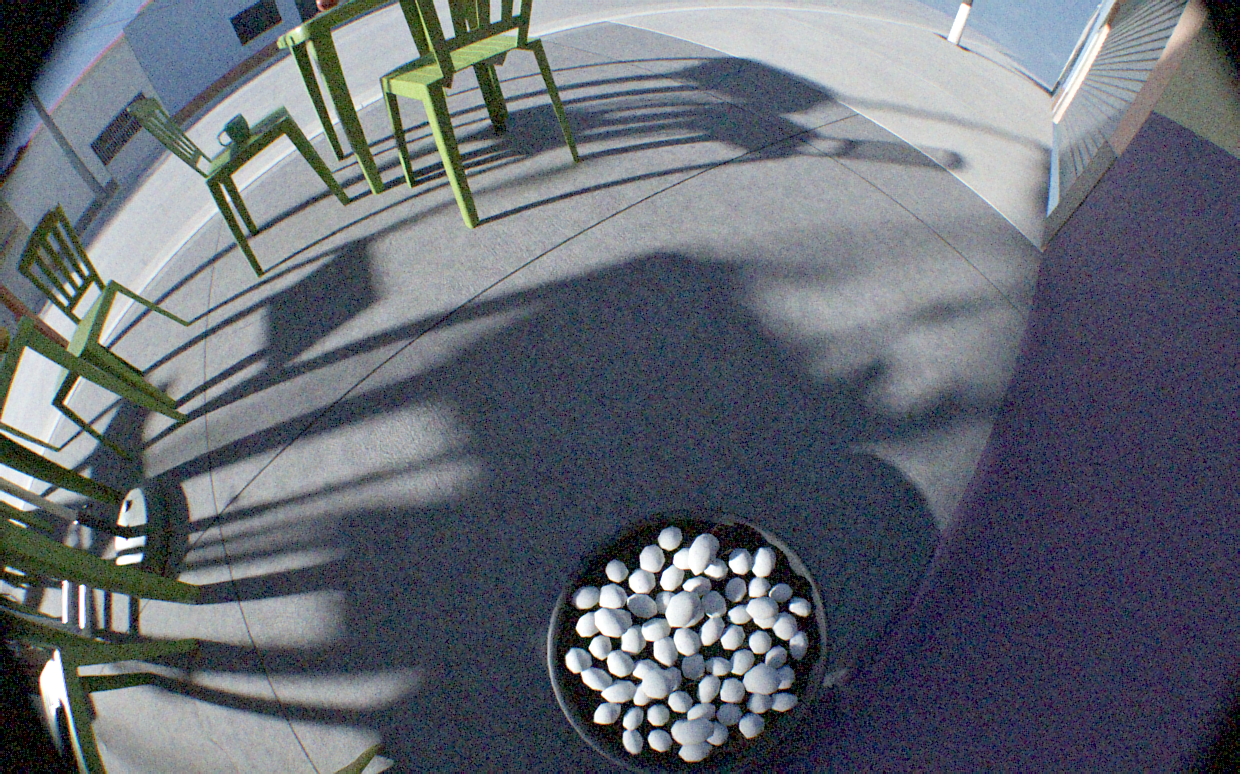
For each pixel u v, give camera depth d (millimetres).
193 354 860
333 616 570
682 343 855
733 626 486
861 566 641
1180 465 154
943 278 988
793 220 1058
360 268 983
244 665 472
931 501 690
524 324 877
